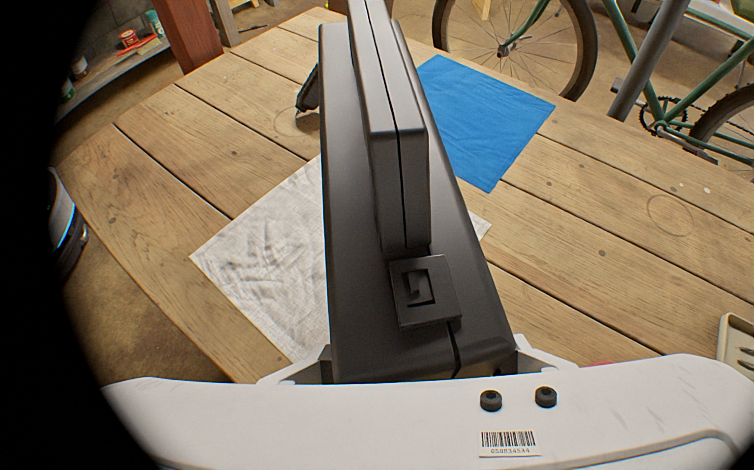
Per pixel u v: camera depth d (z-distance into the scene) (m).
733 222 0.527
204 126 0.563
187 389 0.092
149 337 1.054
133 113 0.572
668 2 0.708
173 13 0.656
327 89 0.202
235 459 0.067
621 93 0.910
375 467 0.068
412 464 0.069
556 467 0.068
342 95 0.199
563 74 2.287
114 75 1.666
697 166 0.605
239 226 0.448
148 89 1.873
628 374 0.098
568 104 0.684
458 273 0.133
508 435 0.076
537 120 0.641
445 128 0.605
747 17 2.200
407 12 2.676
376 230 0.142
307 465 0.067
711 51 2.849
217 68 0.671
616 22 1.015
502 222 0.490
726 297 0.440
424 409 0.088
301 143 0.555
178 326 0.361
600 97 2.157
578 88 1.223
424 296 0.123
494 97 0.675
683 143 1.095
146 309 1.111
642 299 0.432
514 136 0.607
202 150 0.528
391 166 0.118
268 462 0.067
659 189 0.559
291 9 2.593
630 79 0.870
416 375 0.111
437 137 0.184
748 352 0.388
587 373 0.101
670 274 0.458
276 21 2.456
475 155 0.569
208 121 0.571
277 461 0.068
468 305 0.125
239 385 0.098
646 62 0.816
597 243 0.481
